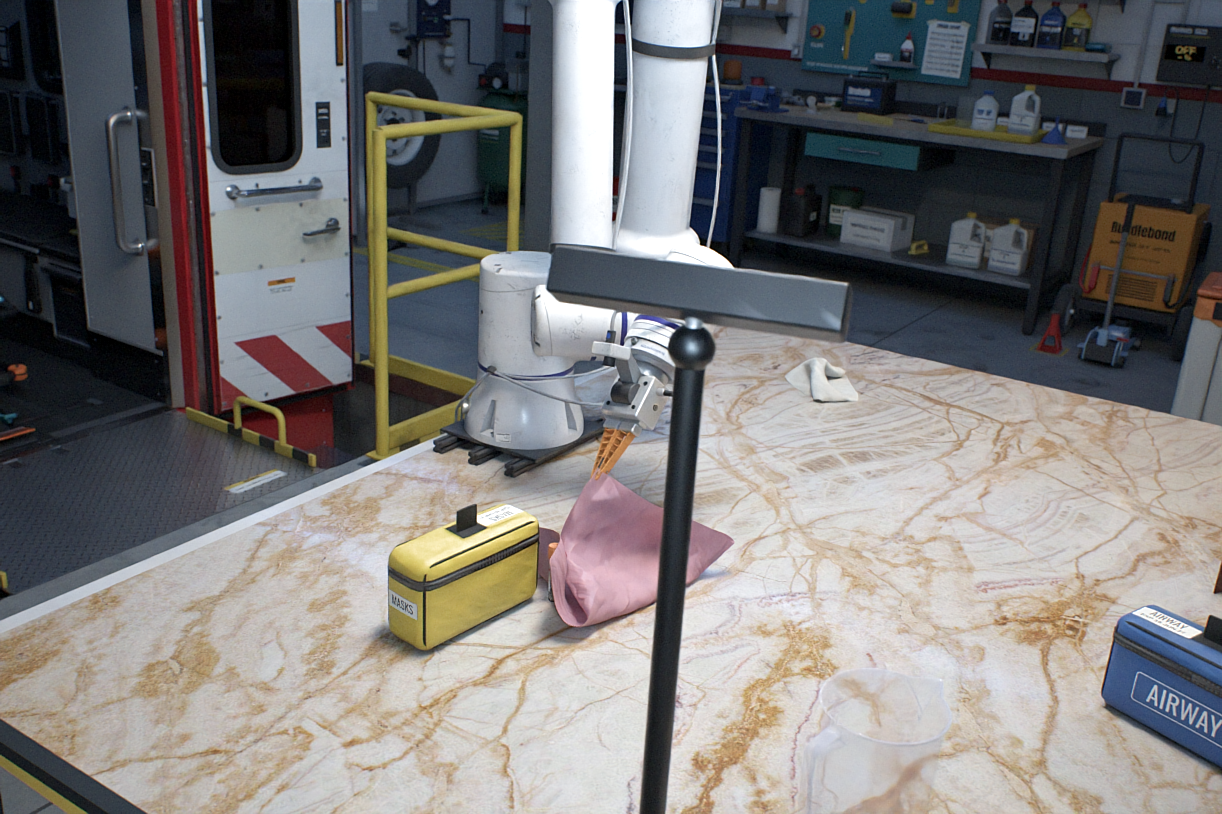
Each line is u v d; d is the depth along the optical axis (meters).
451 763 1.181
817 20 6.545
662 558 0.716
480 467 1.876
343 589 1.492
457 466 1.875
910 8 6.196
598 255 0.669
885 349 5.363
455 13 7.424
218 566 1.529
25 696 1.245
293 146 4.106
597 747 1.219
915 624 1.491
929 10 6.189
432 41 7.316
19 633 1.357
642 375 1.525
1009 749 1.256
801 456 1.996
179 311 4.076
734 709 1.296
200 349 4.096
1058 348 5.513
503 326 1.846
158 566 1.521
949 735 1.273
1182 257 5.377
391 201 7.356
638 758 1.206
